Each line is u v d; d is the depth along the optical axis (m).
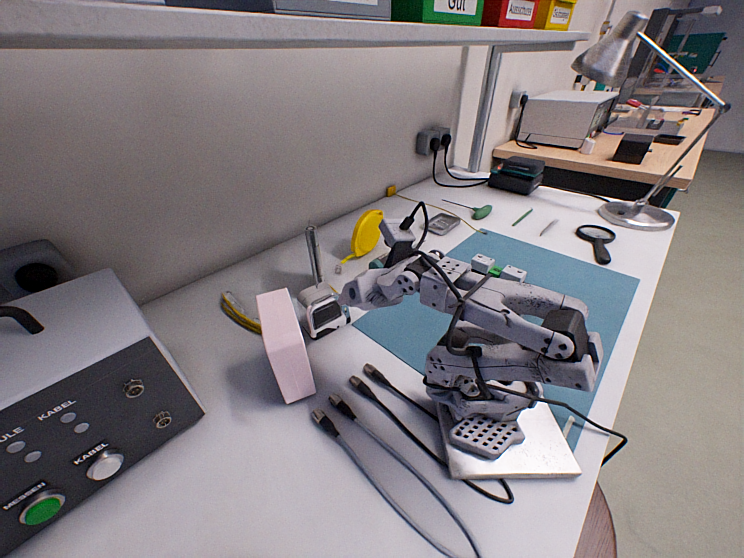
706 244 2.403
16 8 0.161
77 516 0.325
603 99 1.341
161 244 0.586
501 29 0.493
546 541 0.299
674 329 1.699
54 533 0.315
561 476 0.337
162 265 0.602
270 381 0.452
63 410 0.278
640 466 1.153
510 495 0.327
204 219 0.625
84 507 0.332
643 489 1.094
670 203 3.032
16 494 0.279
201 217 0.619
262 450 0.373
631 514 1.037
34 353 0.288
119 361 0.296
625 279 0.626
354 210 0.945
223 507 0.327
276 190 0.718
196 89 0.527
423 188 1.078
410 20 0.377
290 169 0.723
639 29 0.685
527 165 0.962
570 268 0.662
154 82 0.484
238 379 0.456
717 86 3.184
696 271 2.123
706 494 1.080
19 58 0.385
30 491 0.286
